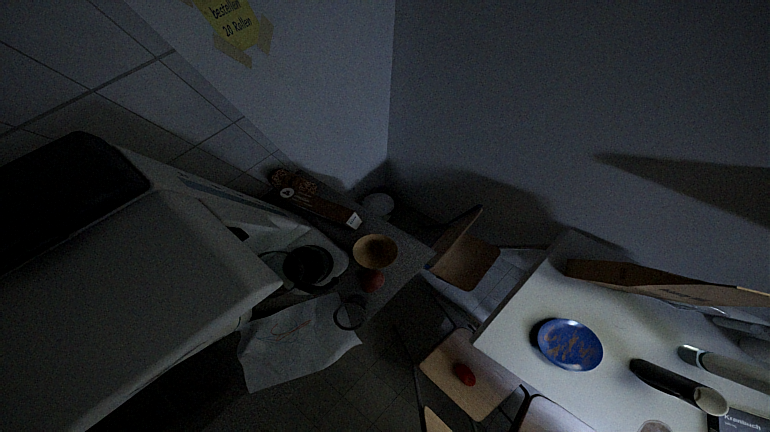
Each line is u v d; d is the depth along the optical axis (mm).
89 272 101
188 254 102
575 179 426
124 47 171
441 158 646
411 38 360
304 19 253
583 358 452
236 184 383
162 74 199
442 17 305
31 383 85
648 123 277
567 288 512
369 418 998
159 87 205
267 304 382
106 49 165
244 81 260
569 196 478
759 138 232
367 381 1052
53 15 140
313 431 992
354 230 425
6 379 86
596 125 315
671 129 269
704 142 262
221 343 359
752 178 266
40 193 101
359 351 1102
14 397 84
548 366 458
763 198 278
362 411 1009
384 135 694
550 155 409
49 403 82
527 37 270
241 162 351
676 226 389
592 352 453
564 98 308
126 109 201
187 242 104
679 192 332
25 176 106
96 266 102
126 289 97
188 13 184
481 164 559
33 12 134
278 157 405
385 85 477
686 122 255
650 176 336
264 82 279
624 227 465
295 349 352
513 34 275
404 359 1078
